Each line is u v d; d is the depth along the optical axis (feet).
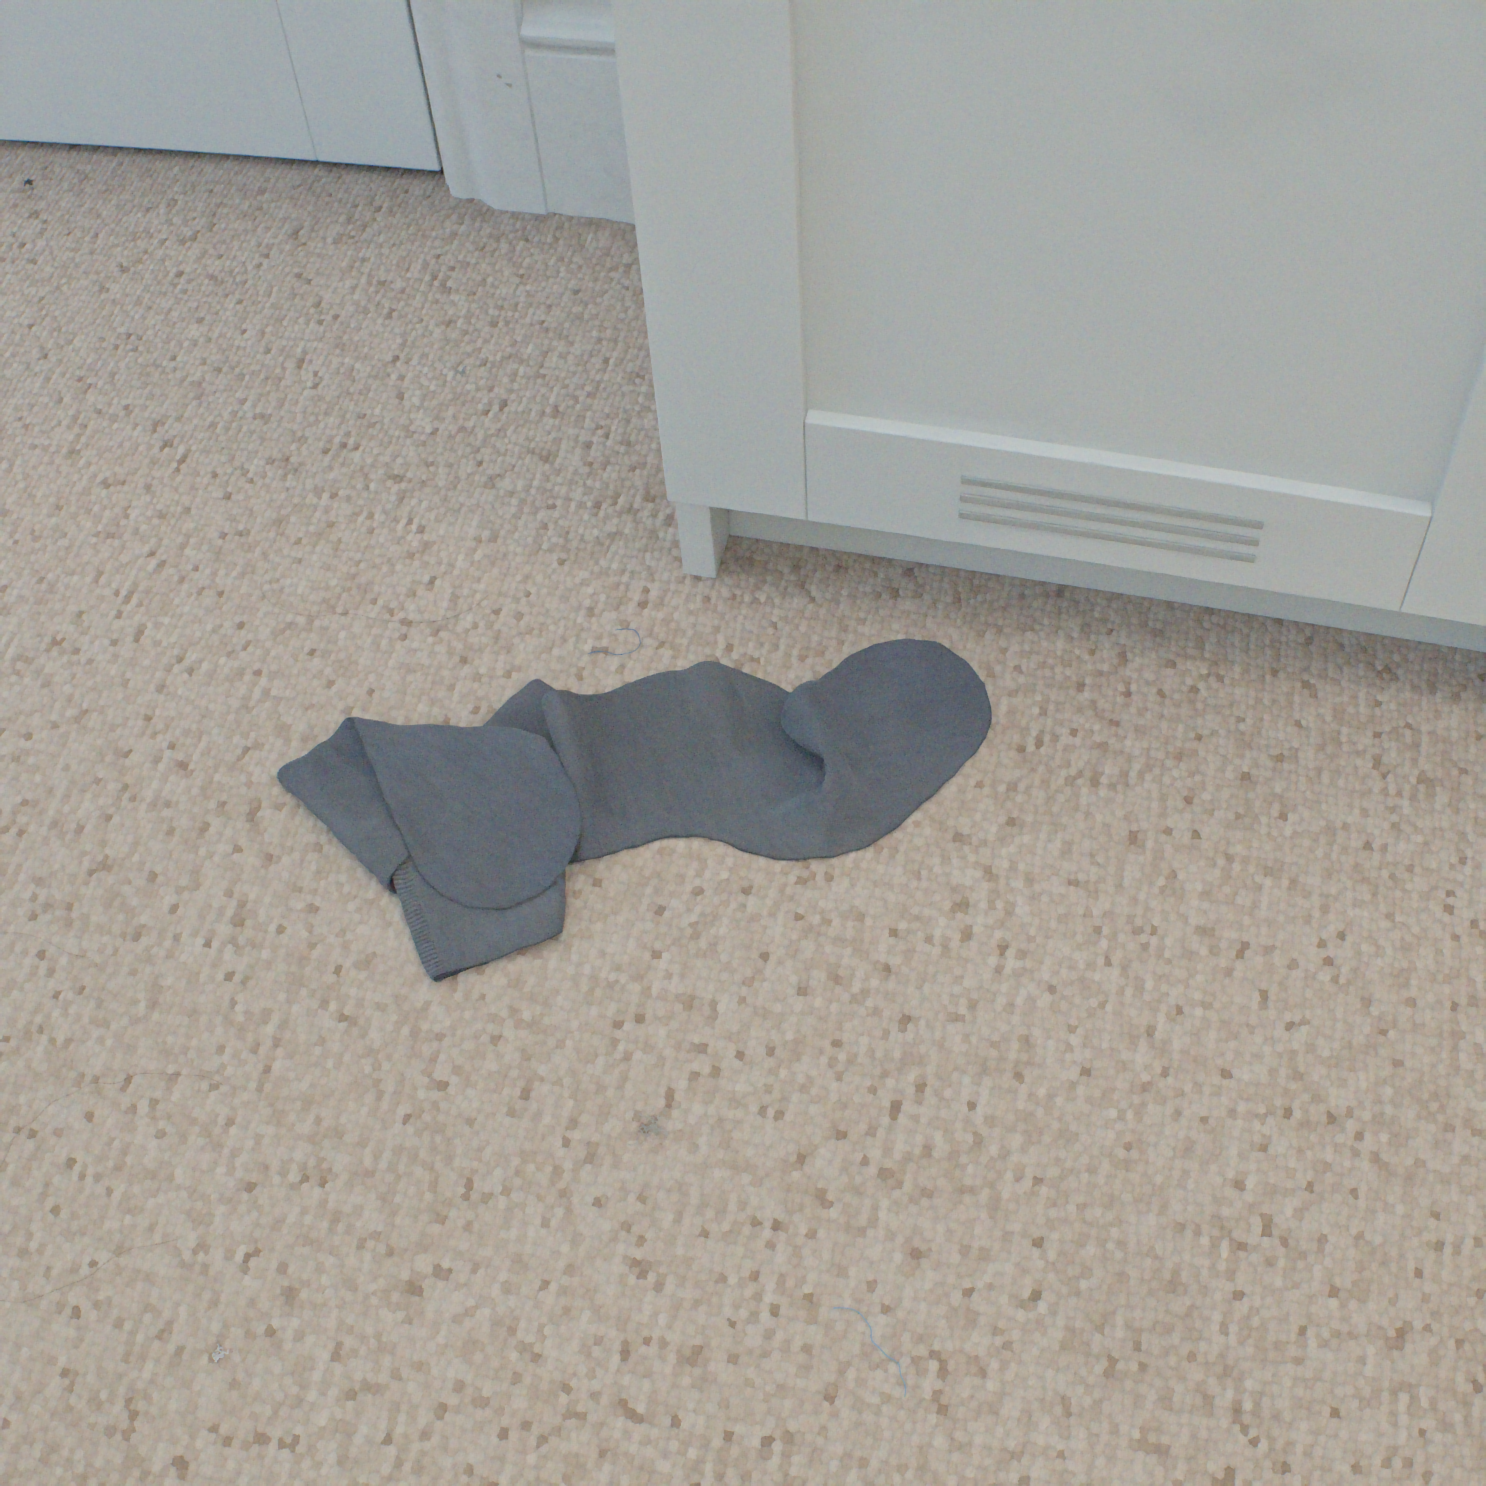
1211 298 2.598
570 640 3.348
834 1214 2.774
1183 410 2.784
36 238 4.006
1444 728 3.180
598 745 3.196
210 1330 2.707
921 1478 2.561
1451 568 2.883
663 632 3.349
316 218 3.982
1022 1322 2.674
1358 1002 2.917
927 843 3.102
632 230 3.904
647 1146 2.842
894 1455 2.580
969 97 2.414
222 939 3.056
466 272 3.865
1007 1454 2.573
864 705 3.241
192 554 3.493
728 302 2.772
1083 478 2.912
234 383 3.727
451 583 3.428
